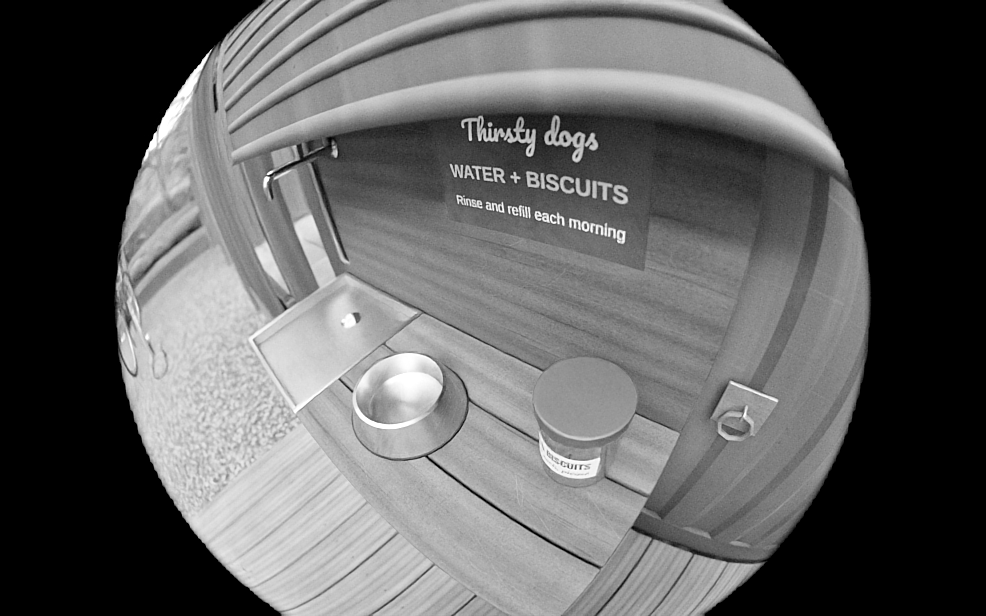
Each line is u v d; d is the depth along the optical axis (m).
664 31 0.135
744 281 0.301
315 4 0.220
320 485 0.926
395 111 0.265
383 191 0.606
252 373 1.380
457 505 0.413
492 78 0.207
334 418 0.549
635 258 0.358
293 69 0.298
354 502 0.881
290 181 2.768
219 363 1.461
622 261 0.372
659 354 0.404
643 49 0.151
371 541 0.776
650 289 0.366
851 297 0.189
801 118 0.105
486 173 0.429
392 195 0.594
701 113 0.152
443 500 0.420
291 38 0.266
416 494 0.430
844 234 0.170
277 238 0.905
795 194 0.213
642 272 0.362
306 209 3.012
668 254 0.329
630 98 0.171
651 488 0.387
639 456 0.431
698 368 0.372
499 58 0.201
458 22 0.189
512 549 0.354
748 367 0.342
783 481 0.340
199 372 1.414
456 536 0.376
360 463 0.475
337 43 0.249
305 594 0.580
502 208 0.446
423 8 0.194
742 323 0.324
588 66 0.177
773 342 0.300
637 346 0.423
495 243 0.492
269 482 0.921
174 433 1.045
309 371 0.692
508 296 0.539
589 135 0.313
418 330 0.713
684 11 0.112
